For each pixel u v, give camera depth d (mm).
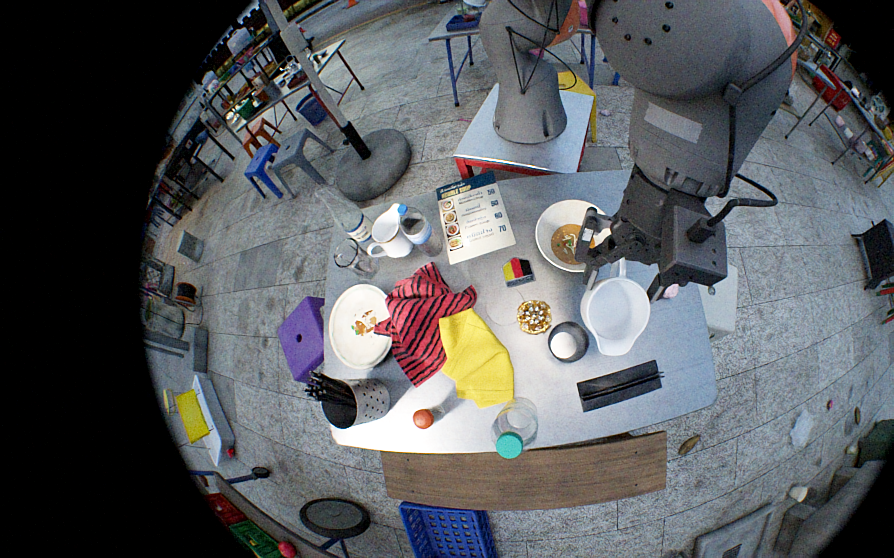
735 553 641
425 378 512
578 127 799
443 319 513
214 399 851
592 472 645
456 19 988
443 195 637
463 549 771
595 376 519
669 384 509
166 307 795
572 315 554
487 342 512
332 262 596
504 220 614
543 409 502
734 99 100
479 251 593
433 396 509
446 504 612
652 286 333
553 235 584
